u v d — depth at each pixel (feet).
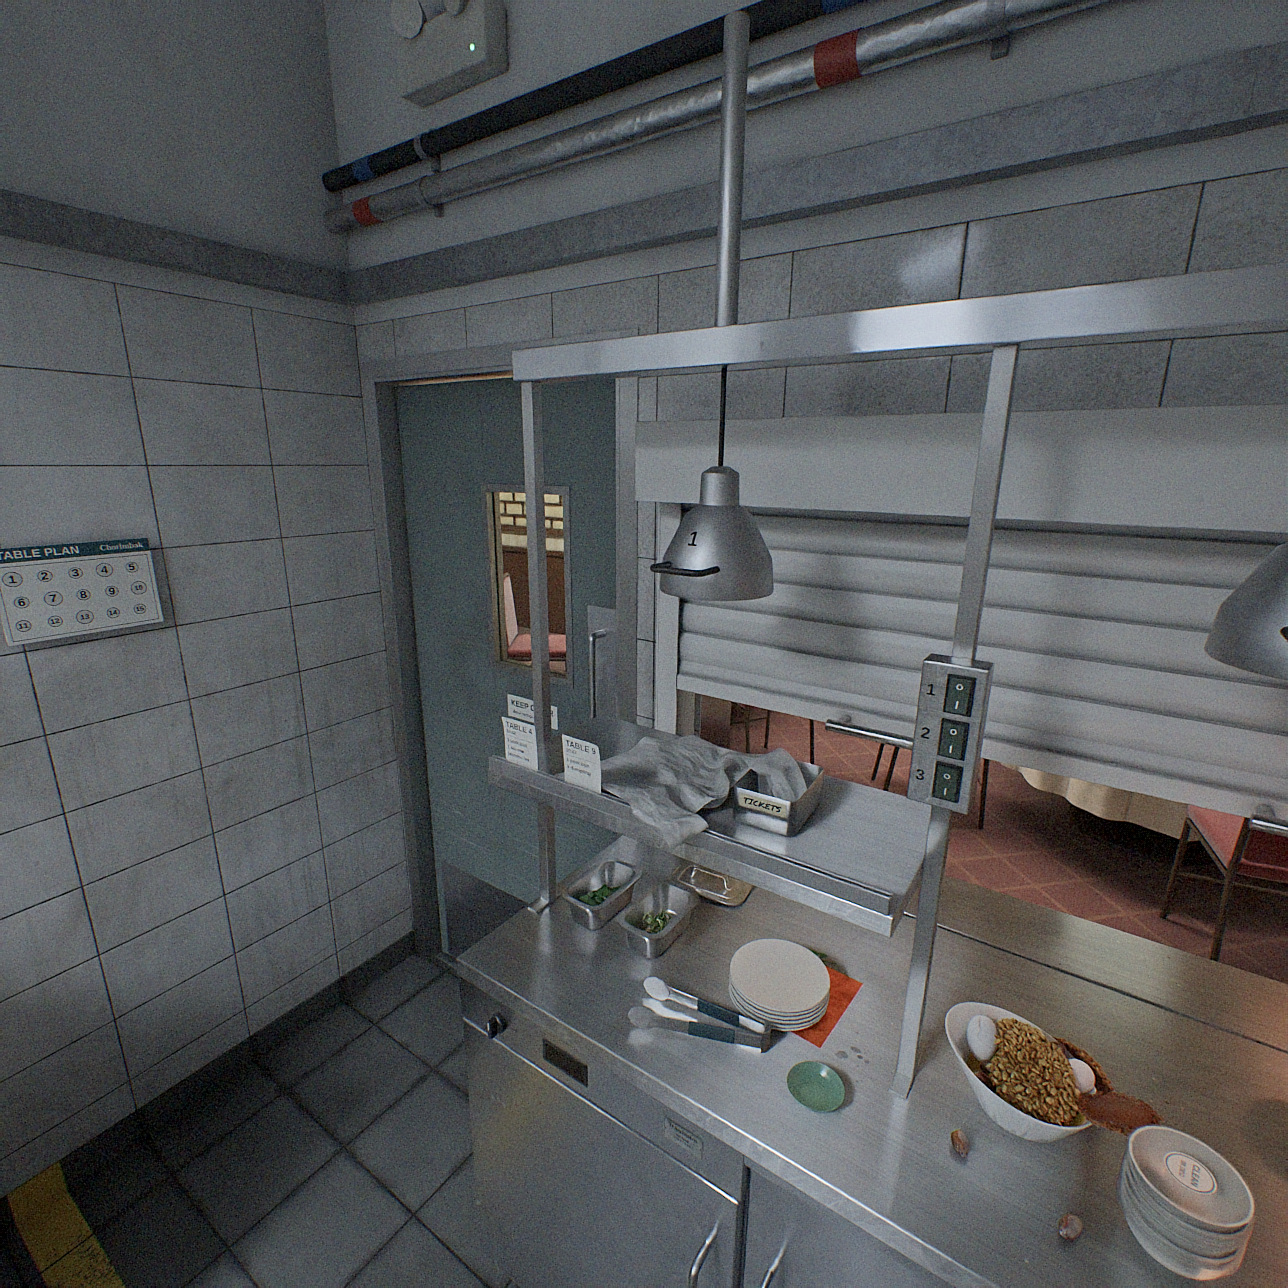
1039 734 3.683
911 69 3.590
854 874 2.974
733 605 4.647
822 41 3.630
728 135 2.870
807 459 3.748
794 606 4.379
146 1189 5.719
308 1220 5.498
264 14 5.551
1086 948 4.272
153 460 5.403
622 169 4.650
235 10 5.382
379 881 7.878
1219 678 3.243
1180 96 2.925
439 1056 7.014
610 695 5.964
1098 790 8.961
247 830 6.500
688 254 4.511
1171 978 4.029
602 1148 3.739
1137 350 3.312
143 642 5.543
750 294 4.333
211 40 5.284
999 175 3.419
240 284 5.716
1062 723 3.593
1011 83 3.367
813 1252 3.109
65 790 5.267
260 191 5.731
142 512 5.397
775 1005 3.591
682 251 4.531
